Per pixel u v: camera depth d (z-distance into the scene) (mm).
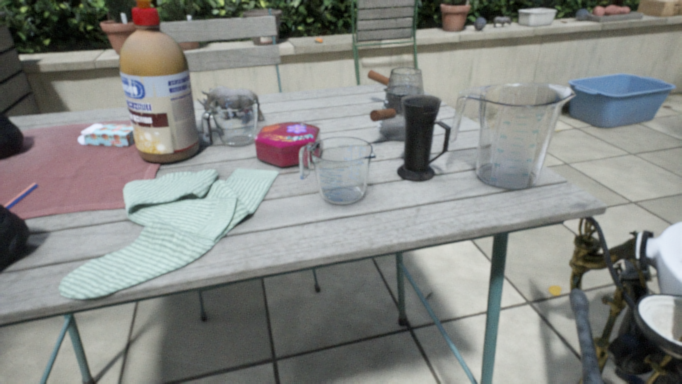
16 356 1223
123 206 525
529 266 1514
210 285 448
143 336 1273
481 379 772
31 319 413
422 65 2587
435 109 549
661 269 886
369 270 1512
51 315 417
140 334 1280
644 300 775
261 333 1272
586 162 2229
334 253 438
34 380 1152
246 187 555
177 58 579
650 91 2539
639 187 1987
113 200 539
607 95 2506
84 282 400
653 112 2679
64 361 1203
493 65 2709
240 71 2335
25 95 2062
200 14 2654
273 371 1158
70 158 652
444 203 518
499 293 654
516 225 485
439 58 2593
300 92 947
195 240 443
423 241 461
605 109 2565
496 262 624
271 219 496
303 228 478
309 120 791
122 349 1234
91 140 693
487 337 710
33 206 532
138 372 1164
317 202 527
